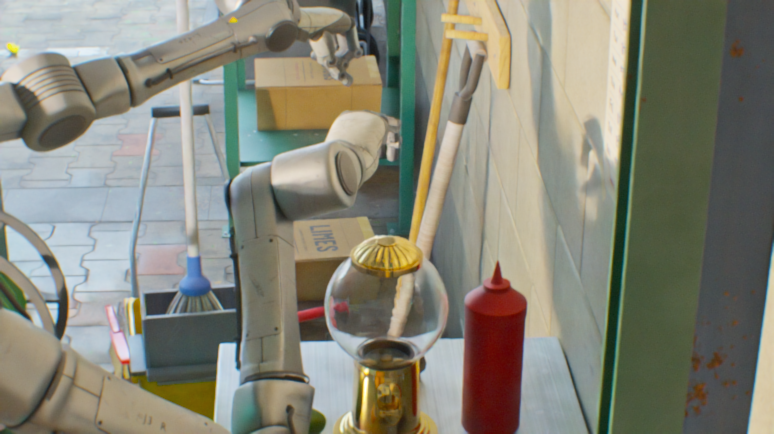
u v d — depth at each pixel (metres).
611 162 1.810
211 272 4.322
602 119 1.897
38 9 6.669
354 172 1.676
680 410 0.998
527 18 2.522
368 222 4.263
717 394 1.053
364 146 1.763
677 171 0.926
